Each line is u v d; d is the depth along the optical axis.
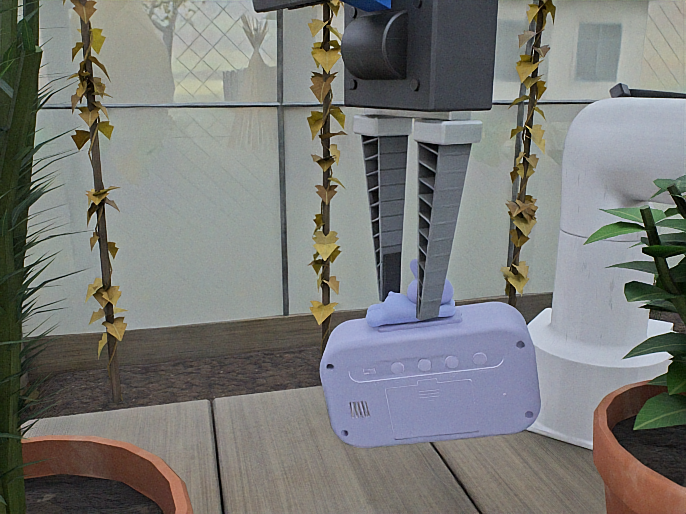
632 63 2.501
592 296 0.531
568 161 0.529
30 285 2.193
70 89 2.050
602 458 0.333
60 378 2.115
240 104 2.193
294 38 2.168
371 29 0.342
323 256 1.948
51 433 0.564
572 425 0.542
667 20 2.461
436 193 0.356
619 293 0.524
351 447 0.542
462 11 0.327
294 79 2.226
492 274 2.630
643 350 0.316
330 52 1.818
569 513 0.459
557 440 0.553
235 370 2.142
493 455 0.530
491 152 2.488
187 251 2.280
